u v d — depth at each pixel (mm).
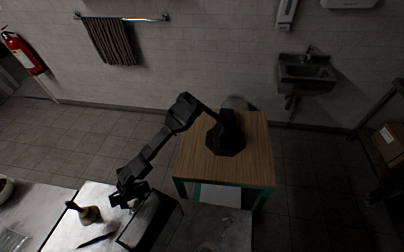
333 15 1272
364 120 1782
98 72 2084
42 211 776
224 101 1914
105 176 1875
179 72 1877
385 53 1391
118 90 2246
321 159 1890
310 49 1410
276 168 1848
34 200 810
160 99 2228
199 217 734
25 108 2657
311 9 1269
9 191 801
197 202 774
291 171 1818
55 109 2613
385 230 1450
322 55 1475
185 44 1636
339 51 1438
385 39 1323
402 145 1477
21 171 1959
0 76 2795
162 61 1815
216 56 1668
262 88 1834
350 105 1788
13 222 753
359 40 1357
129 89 2197
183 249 664
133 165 597
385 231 1445
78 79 2232
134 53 1727
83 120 2437
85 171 1923
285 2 1187
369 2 1090
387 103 1699
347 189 1674
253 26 1419
